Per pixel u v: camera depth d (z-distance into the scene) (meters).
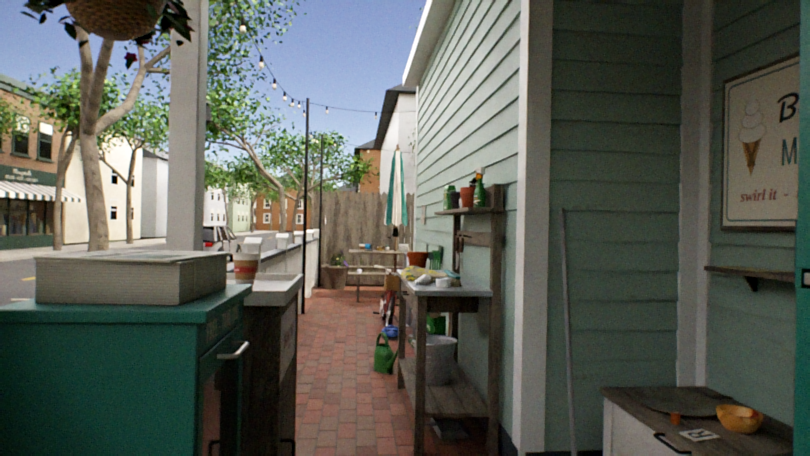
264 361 1.475
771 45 2.022
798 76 1.844
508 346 2.552
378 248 8.306
